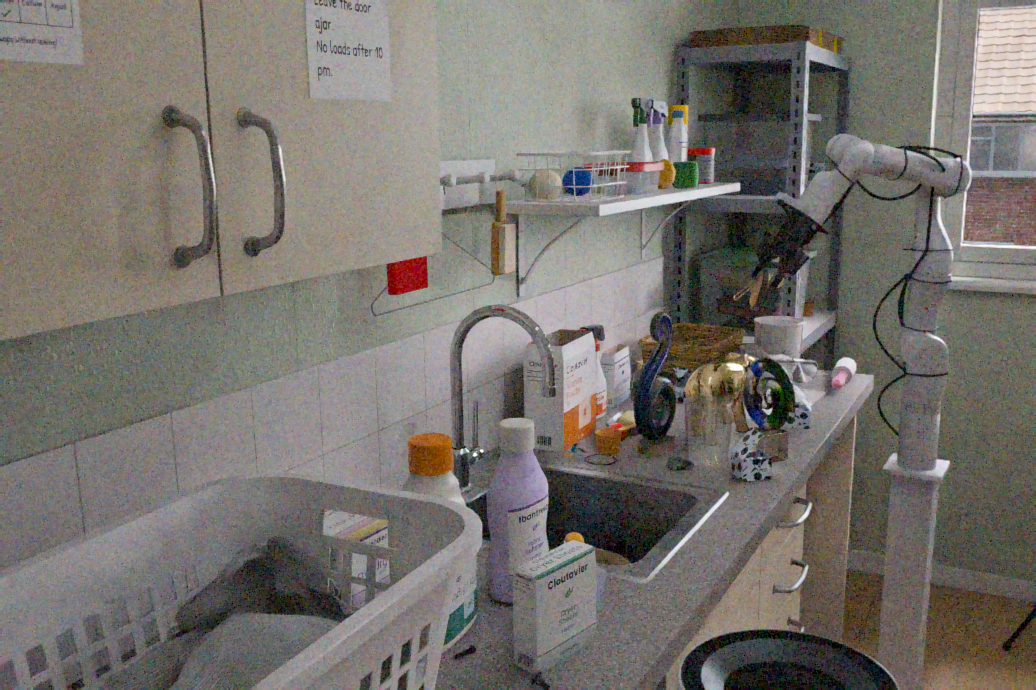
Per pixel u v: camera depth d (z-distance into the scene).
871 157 2.077
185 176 0.906
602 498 1.906
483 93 1.935
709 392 2.071
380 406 1.712
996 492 3.261
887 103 3.198
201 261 0.933
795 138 2.698
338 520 1.406
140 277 0.871
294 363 1.513
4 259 0.754
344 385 1.618
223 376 1.383
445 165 1.801
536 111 2.135
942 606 3.244
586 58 2.333
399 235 1.213
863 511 3.490
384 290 1.593
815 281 3.420
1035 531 3.225
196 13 0.900
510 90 2.027
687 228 3.086
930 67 3.116
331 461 1.605
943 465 2.404
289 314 1.493
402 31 1.181
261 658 0.986
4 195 0.749
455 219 1.885
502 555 1.376
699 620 1.389
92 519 1.200
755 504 1.752
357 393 1.651
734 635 1.181
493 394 2.065
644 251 2.762
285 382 1.490
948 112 3.219
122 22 0.830
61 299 0.802
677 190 2.360
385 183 1.178
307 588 1.176
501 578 1.380
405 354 1.766
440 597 0.990
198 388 1.343
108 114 0.826
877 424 3.410
